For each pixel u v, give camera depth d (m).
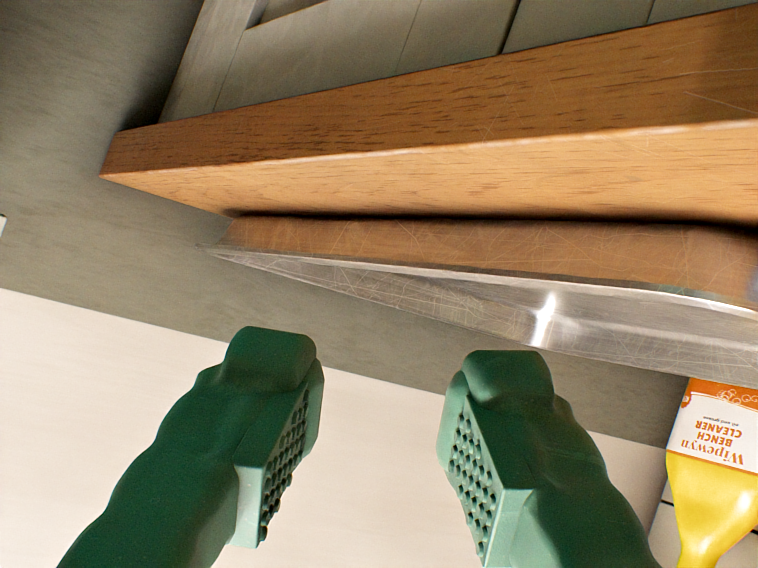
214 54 0.644
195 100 0.644
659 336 0.734
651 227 0.367
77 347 0.704
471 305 0.806
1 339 0.680
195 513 0.158
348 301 0.800
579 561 0.155
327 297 0.791
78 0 0.681
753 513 0.785
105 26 0.691
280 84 0.537
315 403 0.197
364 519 0.828
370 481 0.827
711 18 0.258
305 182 0.487
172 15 0.712
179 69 0.710
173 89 0.705
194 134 0.557
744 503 0.783
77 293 0.700
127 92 0.703
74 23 0.682
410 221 0.503
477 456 0.182
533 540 0.166
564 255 0.394
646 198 0.338
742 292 0.331
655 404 0.966
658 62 0.268
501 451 0.177
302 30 0.537
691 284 0.337
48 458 0.703
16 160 0.673
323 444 0.803
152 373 0.732
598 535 0.161
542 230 0.414
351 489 0.819
